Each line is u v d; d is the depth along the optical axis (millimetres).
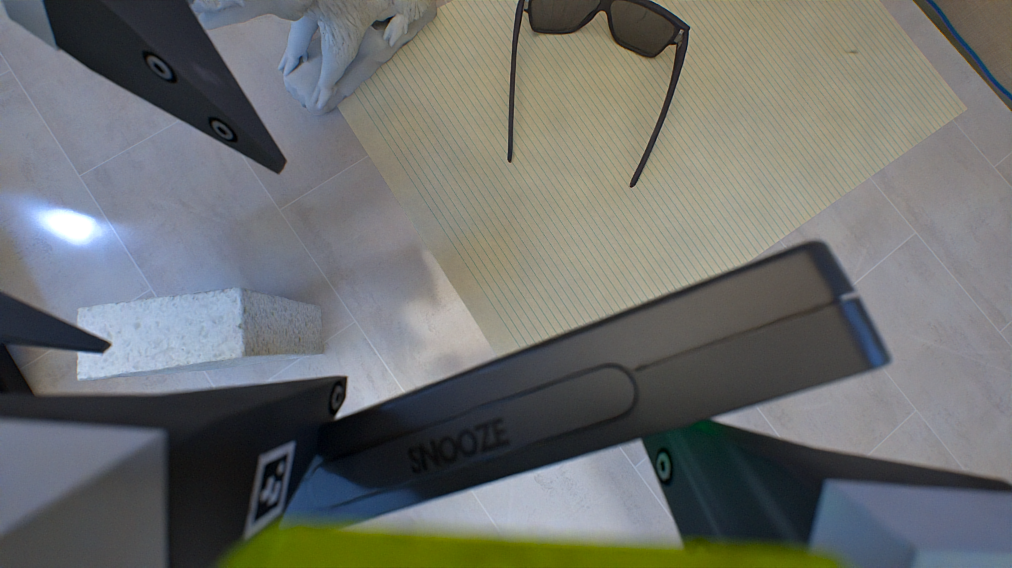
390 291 339
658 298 73
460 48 376
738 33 400
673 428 68
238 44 362
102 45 103
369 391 326
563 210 360
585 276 352
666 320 71
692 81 388
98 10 94
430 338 335
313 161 351
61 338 82
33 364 311
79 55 109
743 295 68
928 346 365
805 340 64
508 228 354
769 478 61
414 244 346
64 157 336
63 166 335
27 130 337
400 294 339
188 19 104
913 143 395
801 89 396
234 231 337
